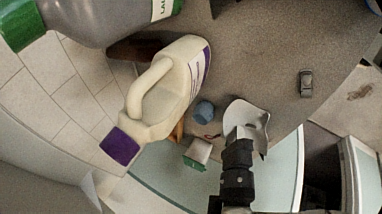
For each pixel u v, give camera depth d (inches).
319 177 59.26
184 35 10.81
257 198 23.43
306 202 54.57
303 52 6.45
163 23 10.76
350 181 20.92
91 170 17.04
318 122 38.76
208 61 10.76
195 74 9.08
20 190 4.50
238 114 13.89
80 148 13.92
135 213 21.87
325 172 52.73
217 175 27.76
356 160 22.47
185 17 9.39
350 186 20.04
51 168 10.20
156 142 33.29
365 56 5.91
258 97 11.54
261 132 12.80
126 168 27.02
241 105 13.02
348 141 29.55
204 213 22.34
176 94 8.77
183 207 23.28
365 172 18.54
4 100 4.36
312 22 4.78
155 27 11.50
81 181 15.35
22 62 5.13
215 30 9.11
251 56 9.14
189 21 9.53
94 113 14.73
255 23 7.14
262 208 21.73
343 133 32.30
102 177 20.33
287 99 9.77
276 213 6.95
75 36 3.97
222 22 8.34
